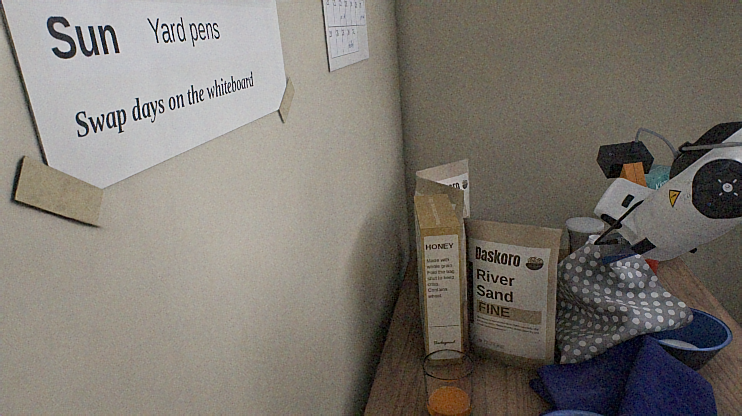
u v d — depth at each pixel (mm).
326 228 758
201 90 418
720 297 1505
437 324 941
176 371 383
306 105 678
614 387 808
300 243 649
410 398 886
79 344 291
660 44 1328
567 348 922
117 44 321
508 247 885
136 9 339
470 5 1382
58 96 276
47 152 268
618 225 741
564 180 1482
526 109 1440
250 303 506
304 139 668
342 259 844
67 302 283
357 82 964
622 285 937
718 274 1485
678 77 1344
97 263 305
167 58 373
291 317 615
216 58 442
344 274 855
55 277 275
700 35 1305
